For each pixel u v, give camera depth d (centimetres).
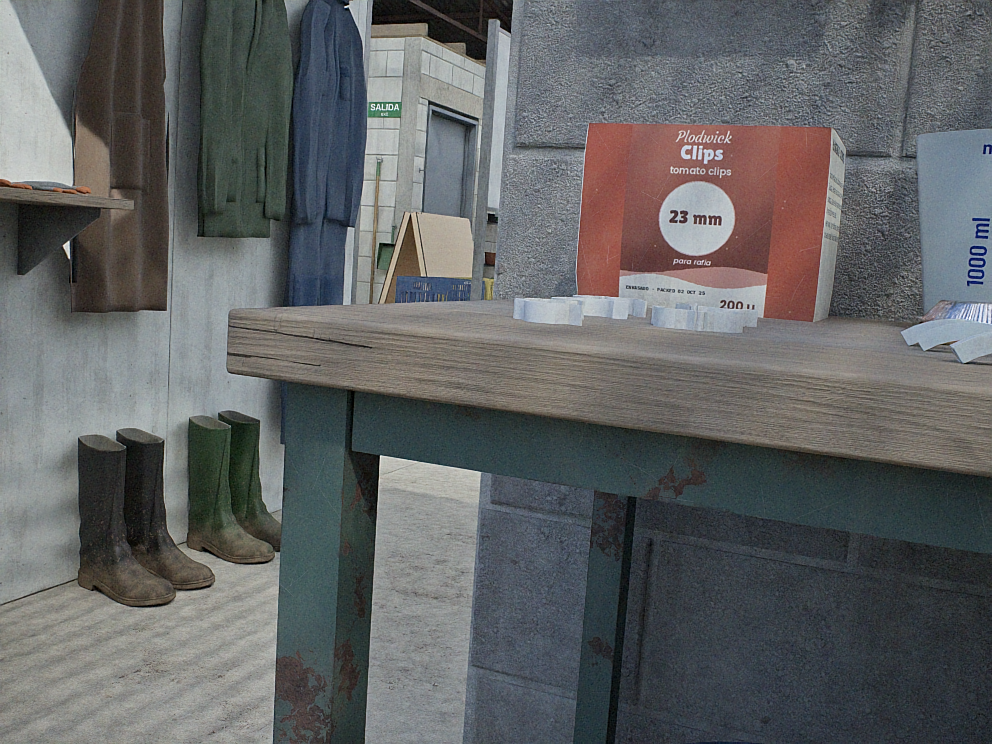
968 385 35.2
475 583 114.9
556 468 44.0
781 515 40.2
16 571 230.4
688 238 80.1
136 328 258.0
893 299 94.1
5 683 188.4
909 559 95.2
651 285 81.8
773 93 97.0
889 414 36.0
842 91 94.4
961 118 90.4
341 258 326.7
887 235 93.8
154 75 242.6
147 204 246.8
